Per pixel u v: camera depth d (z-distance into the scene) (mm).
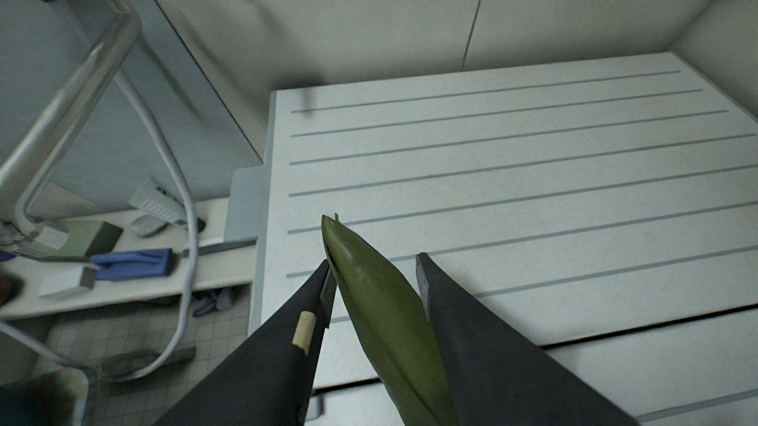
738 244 256
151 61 331
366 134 329
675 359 207
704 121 342
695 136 328
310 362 65
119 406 647
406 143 321
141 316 750
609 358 207
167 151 361
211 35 317
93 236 498
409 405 91
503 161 308
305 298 77
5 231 135
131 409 644
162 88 364
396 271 93
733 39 364
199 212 576
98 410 642
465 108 353
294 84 390
